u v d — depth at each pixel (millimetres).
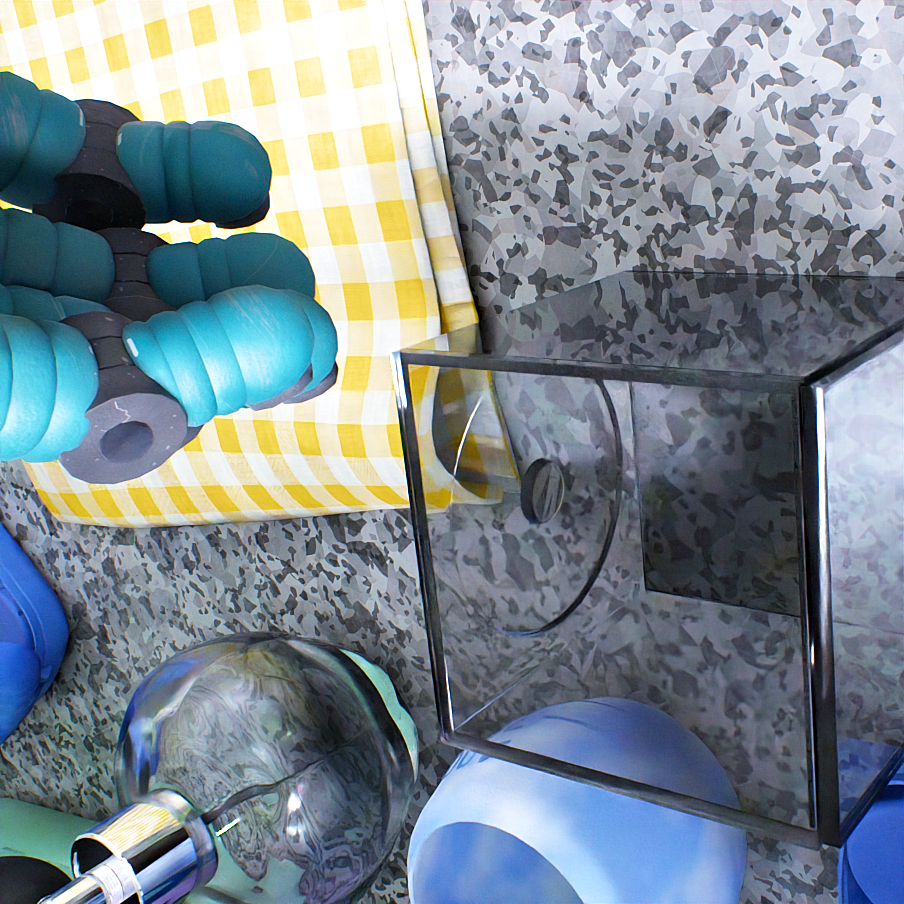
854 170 247
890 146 242
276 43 314
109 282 159
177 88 339
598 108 275
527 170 290
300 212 325
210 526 390
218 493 364
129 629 429
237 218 178
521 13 279
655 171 271
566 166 283
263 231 335
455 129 298
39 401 117
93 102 172
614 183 278
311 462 330
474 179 298
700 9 256
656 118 268
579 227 286
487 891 317
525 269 297
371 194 309
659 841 266
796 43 247
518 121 287
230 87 328
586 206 283
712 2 254
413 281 309
